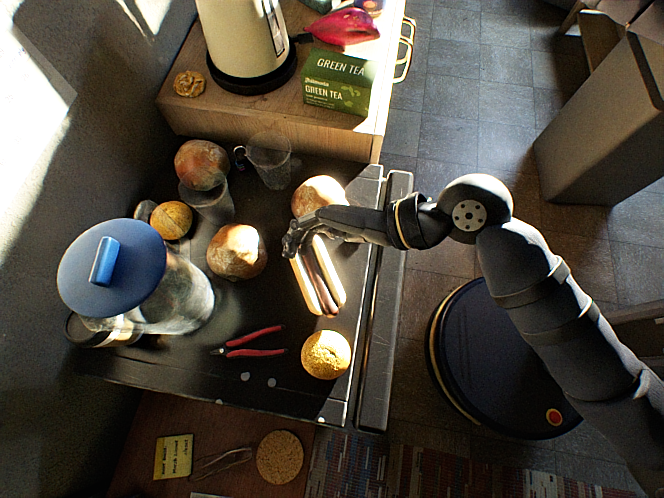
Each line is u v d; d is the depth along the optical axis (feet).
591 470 3.850
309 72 1.869
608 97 3.979
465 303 3.716
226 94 2.109
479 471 3.831
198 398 1.628
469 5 6.961
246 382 1.655
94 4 1.607
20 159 1.375
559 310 0.979
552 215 5.101
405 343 4.379
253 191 2.068
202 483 2.205
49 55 1.435
